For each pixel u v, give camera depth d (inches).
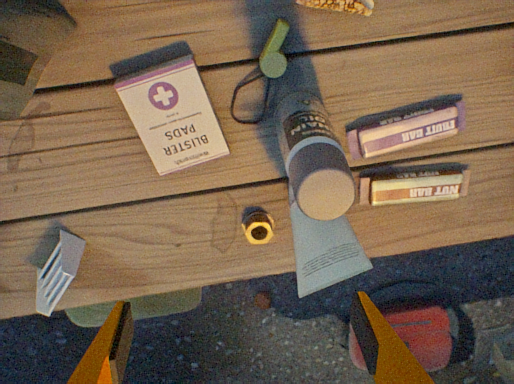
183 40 19.41
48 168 21.45
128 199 22.73
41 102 19.95
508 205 25.73
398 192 23.67
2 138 20.51
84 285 24.91
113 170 21.88
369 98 21.67
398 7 19.81
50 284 22.94
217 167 22.46
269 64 19.61
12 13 16.25
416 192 23.80
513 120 23.16
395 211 25.00
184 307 43.26
